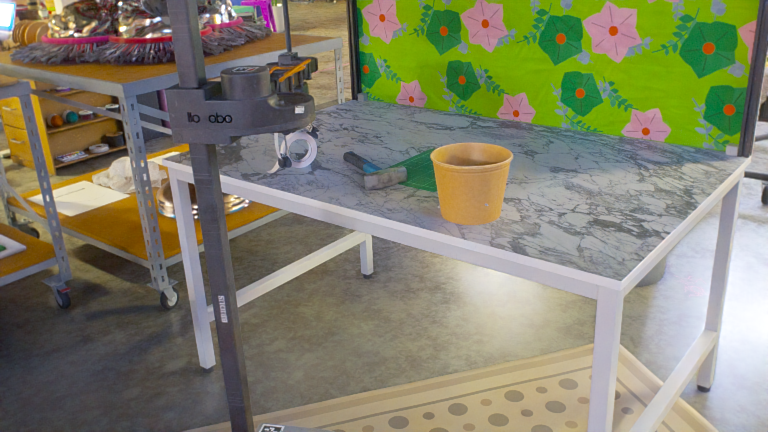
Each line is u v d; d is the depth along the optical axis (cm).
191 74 123.9
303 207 184.3
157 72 262.8
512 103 237.8
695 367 200.3
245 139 233.0
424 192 180.6
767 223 338.4
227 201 308.2
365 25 266.2
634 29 205.3
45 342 266.7
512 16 227.8
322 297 289.8
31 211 290.2
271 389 233.6
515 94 236.1
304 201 181.7
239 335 145.8
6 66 293.0
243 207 315.4
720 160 193.6
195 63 123.3
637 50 206.7
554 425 210.3
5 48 441.2
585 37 215.1
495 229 157.3
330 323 270.6
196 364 248.9
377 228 169.8
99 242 293.9
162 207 310.8
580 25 214.9
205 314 236.9
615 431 206.8
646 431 174.2
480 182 155.1
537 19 222.9
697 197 169.6
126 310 286.7
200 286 232.8
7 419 224.9
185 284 305.6
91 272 320.4
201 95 123.1
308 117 130.1
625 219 159.4
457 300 282.8
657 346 247.1
